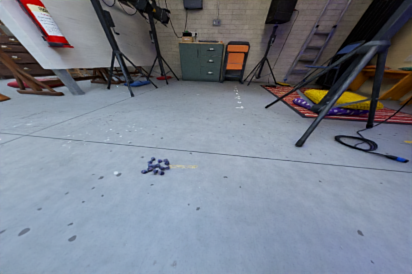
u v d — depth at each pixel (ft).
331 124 3.146
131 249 0.961
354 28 6.693
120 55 4.493
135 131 2.526
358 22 6.516
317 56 8.023
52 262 0.887
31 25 3.332
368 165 1.872
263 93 6.155
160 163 1.768
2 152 1.860
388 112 4.101
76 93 4.680
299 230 1.107
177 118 3.160
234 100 4.841
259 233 1.078
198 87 6.996
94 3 3.525
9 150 1.904
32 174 1.535
